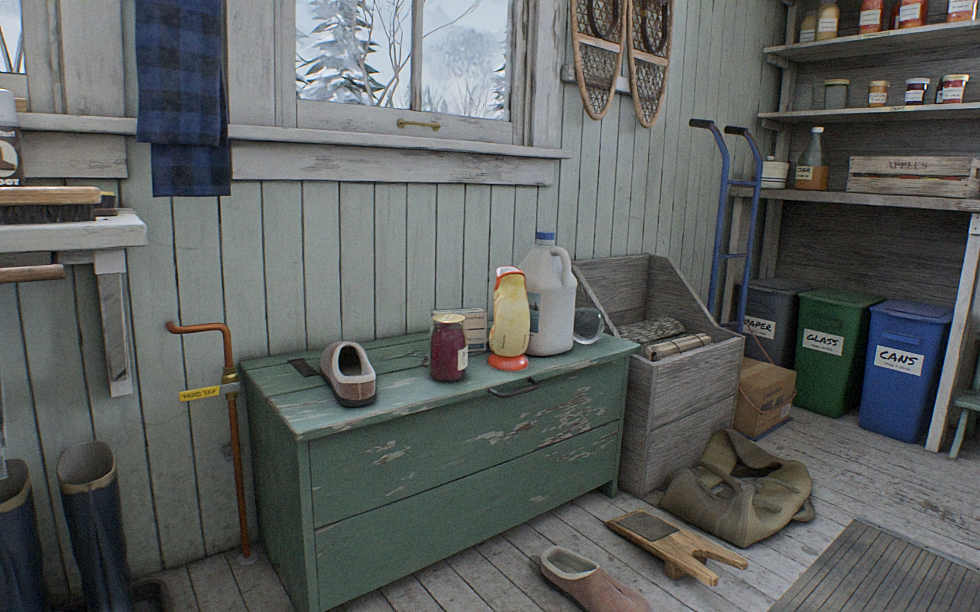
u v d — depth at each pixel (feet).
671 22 5.943
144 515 3.548
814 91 7.763
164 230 3.364
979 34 5.779
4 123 2.469
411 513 3.473
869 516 4.599
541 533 4.358
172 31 2.913
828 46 6.815
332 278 4.145
